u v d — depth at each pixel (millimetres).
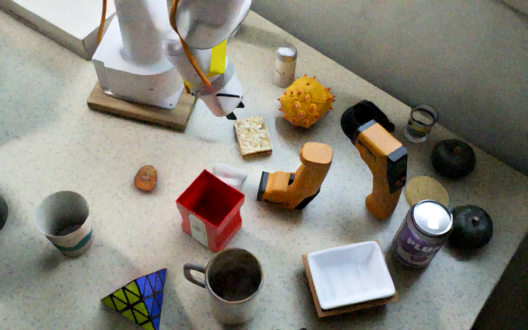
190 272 860
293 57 1058
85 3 1116
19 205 955
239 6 755
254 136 1038
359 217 983
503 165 1059
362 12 1071
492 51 954
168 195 981
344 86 1133
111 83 1034
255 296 802
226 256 848
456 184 1031
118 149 1023
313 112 1020
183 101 1065
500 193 1028
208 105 953
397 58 1091
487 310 1467
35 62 1112
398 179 894
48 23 1092
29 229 934
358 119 1064
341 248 896
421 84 1097
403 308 906
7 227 934
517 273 1295
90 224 883
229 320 850
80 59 1123
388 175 891
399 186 906
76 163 1002
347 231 968
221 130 1059
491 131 1067
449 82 1052
